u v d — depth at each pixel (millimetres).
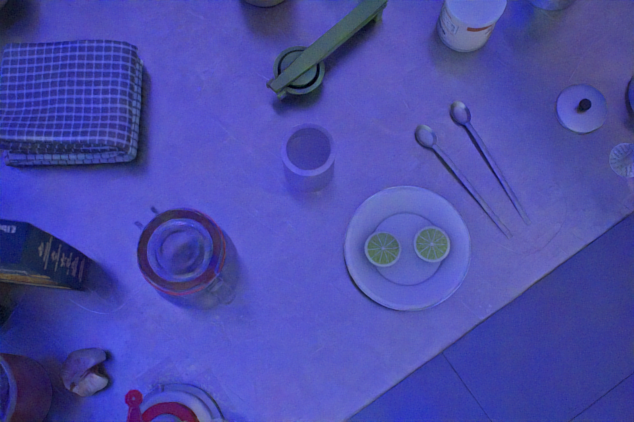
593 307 1847
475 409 1790
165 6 1059
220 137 1016
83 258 954
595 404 1794
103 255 978
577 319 1840
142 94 1029
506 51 1047
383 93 1031
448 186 1002
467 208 995
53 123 945
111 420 931
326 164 923
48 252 835
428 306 947
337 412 935
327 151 967
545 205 997
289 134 932
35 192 997
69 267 906
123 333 955
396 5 1062
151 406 864
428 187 1001
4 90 965
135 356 949
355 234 970
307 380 943
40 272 819
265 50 1045
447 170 1007
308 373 945
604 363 1816
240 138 1015
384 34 1051
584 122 1014
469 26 972
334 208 994
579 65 1043
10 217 989
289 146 929
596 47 1049
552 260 980
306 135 932
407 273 969
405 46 1047
